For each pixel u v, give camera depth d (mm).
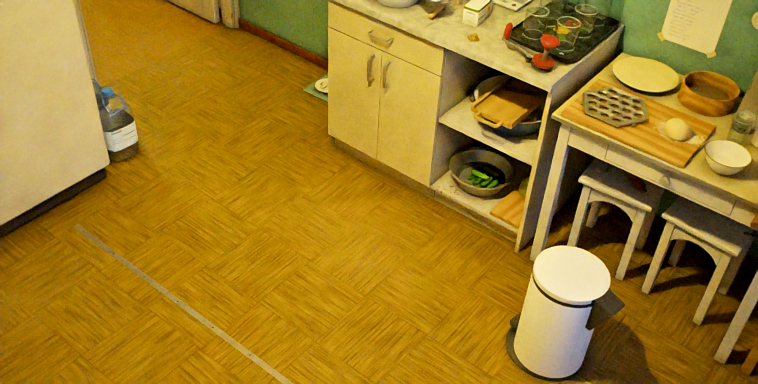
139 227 3392
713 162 2581
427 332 3016
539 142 2991
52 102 3166
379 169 3749
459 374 2874
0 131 3035
